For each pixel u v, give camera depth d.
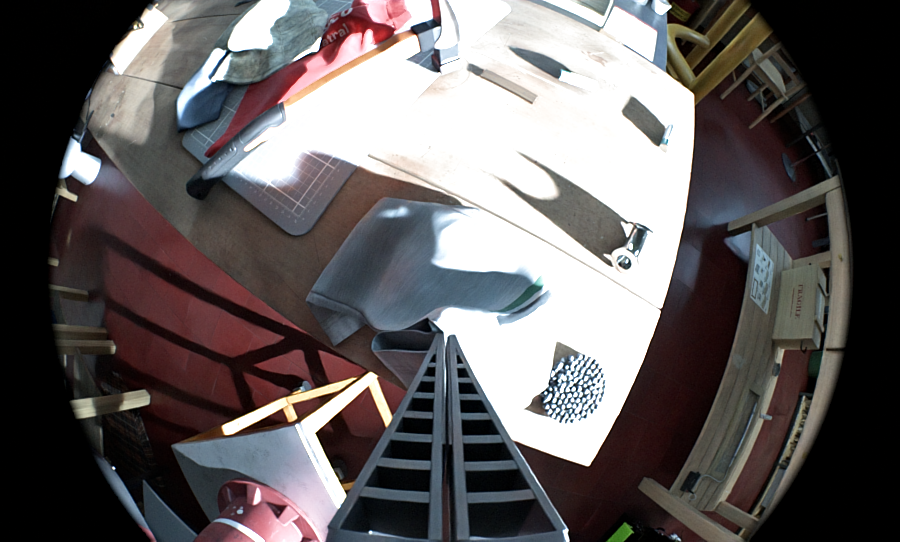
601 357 0.266
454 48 0.274
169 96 0.311
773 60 0.991
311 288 0.270
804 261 0.815
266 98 0.283
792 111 1.193
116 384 0.907
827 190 0.449
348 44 0.287
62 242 1.025
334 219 0.281
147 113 0.308
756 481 0.894
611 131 0.305
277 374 0.991
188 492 0.857
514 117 0.302
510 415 0.244
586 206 0.288
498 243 0.251
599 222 0.286
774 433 0.948
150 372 0.952
